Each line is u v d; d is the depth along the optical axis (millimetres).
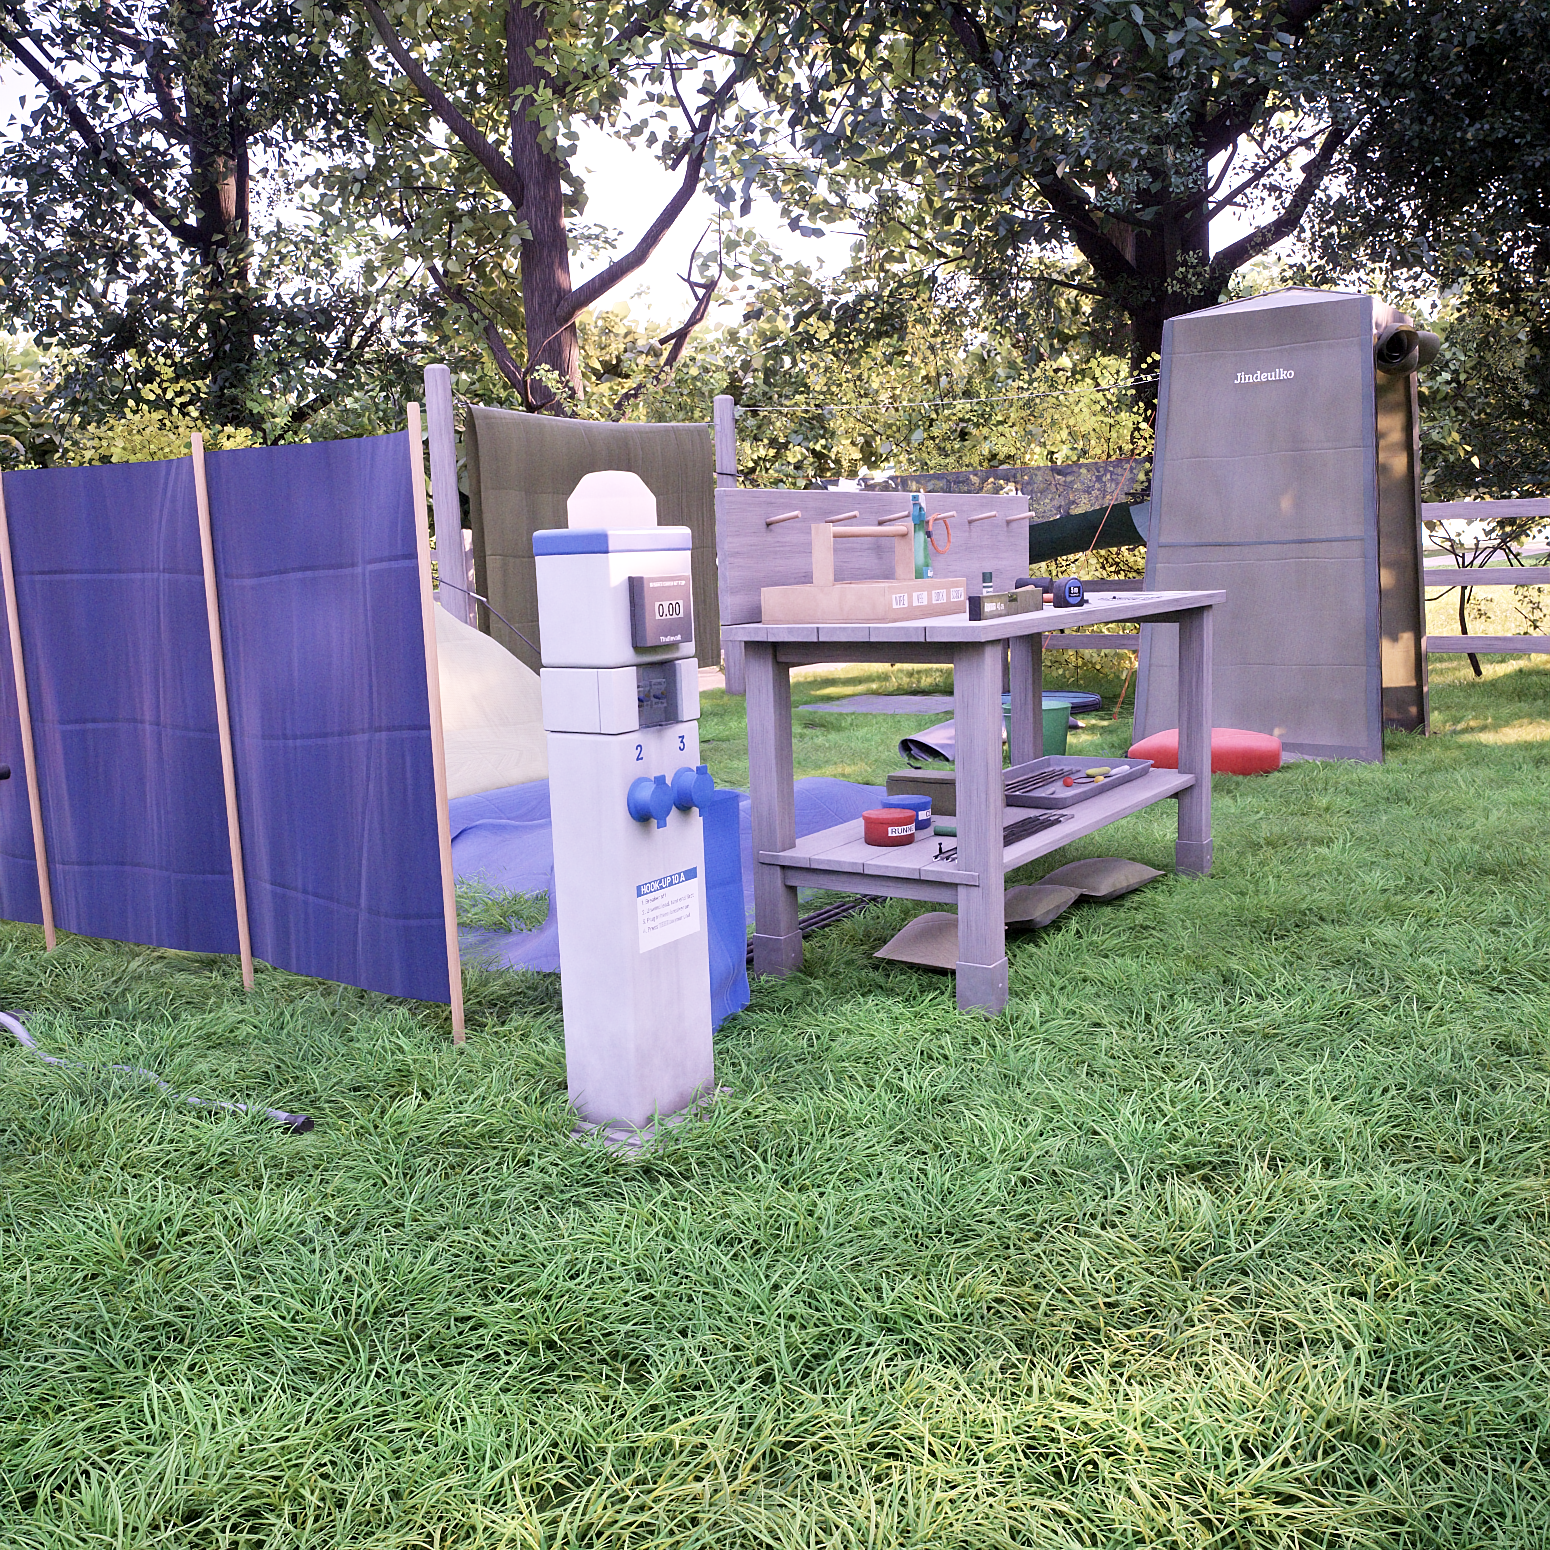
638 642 2267
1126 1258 1866
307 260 15453
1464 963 3003
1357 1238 1878
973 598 2858
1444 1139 2235
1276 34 9126
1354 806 4825
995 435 9655
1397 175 10594
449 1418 1560
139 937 3427
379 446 2813
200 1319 1785
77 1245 1995
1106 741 6616
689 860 2431
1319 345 5708
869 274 17782
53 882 3589
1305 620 5839
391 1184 2153
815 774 5980
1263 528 5898
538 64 12468
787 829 3143
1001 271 10558
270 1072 2629
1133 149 8133
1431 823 4485
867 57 9332
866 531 3090
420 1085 2577
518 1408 1598
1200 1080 2495
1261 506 5895
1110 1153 2195
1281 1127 2301
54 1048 2839
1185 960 3203
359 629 2892
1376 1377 1603
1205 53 8952
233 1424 1572
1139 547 10180
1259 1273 1790
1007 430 9528
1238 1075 2510
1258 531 5910
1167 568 6106
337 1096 2559
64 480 3364
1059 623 3018
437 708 2745
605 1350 1709
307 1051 2763
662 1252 1928
